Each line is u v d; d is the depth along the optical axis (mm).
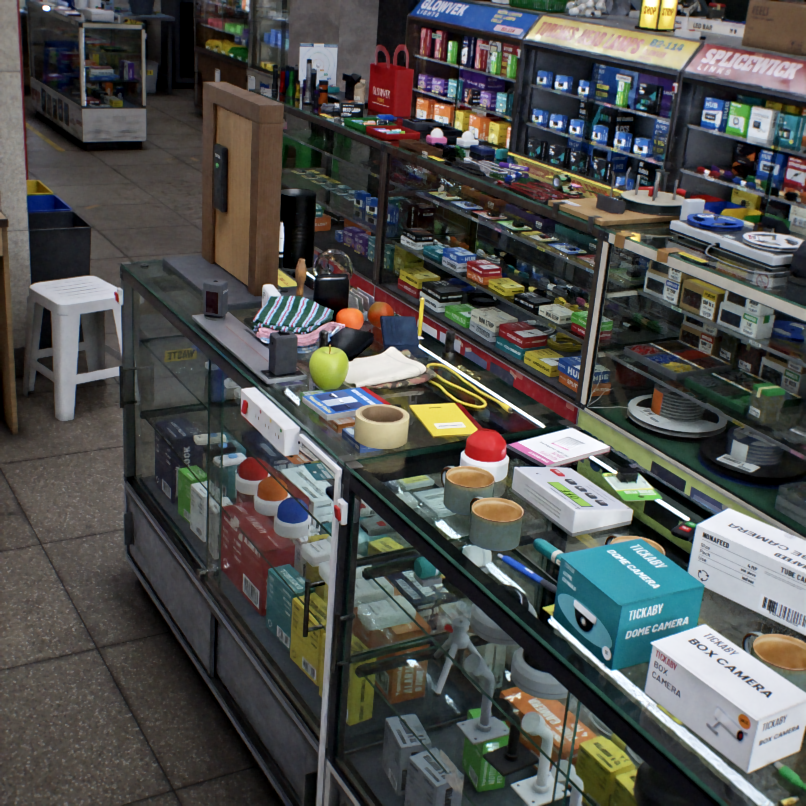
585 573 1554
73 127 9333
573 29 6310
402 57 7741
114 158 9002
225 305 2678
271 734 2604
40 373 4871
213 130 2938
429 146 4928
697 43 5580
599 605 1532
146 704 2915
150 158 9103
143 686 2981
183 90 12534
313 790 2377
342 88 8019
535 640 1598
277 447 2229
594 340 3967
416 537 1856
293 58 8516
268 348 2525
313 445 2146
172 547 2999
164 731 2826
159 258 6570
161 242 6882
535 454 2121
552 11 6721
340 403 2269
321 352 2336
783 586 1649
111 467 4114
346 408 2248
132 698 2933
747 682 1395
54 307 4348
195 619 2927
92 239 6832
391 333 2648
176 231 7138
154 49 12789
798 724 1381
